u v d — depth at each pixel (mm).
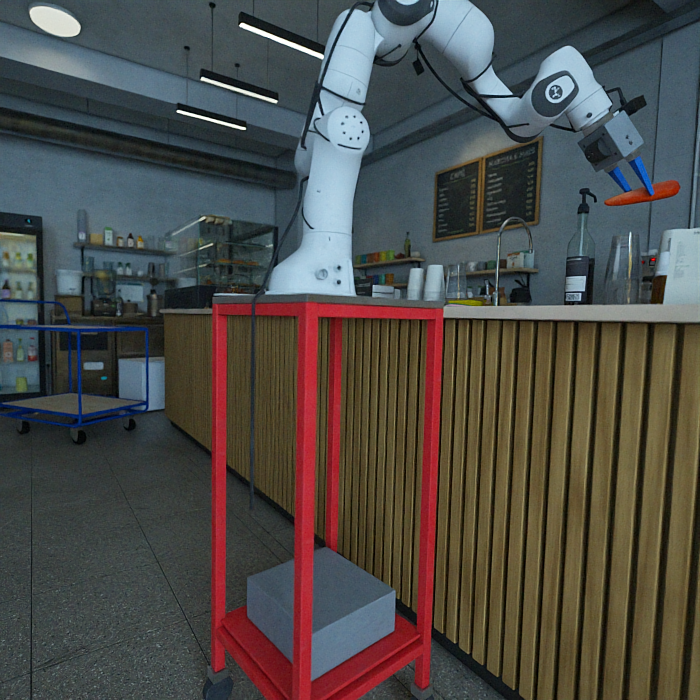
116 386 4911
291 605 1006
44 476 2647
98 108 4997
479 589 1167
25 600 1512
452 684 1205
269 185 6373
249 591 1104
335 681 927
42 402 3618
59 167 5000
